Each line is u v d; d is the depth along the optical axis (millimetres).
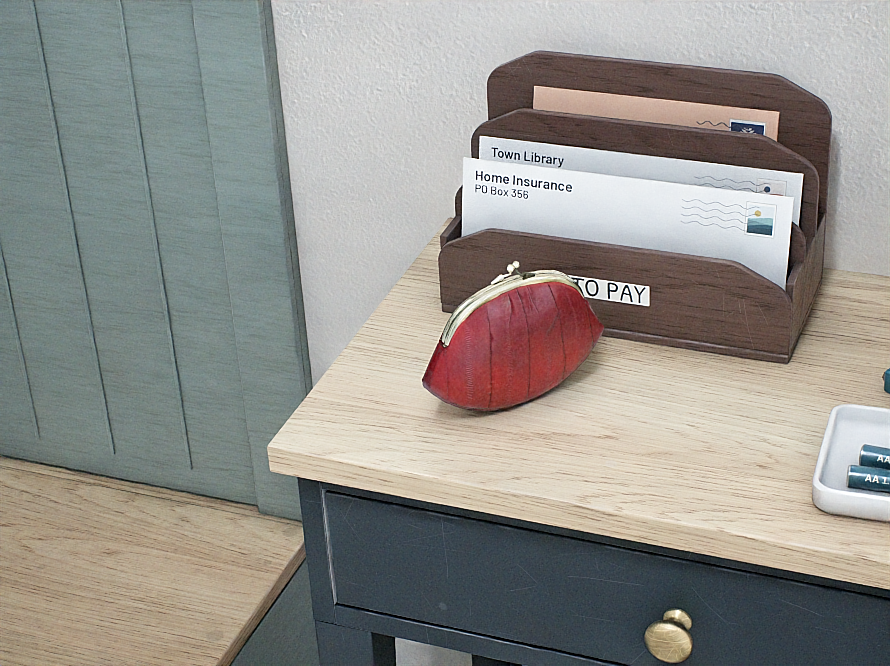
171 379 1686
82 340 1702
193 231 1587
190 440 1717
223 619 1589
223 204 1547
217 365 1656
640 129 1316
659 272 1281
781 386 1260
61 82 1557
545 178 1318
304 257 1575
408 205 1508
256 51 1457
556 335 1235
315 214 1548
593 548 1193
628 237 1310
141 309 1656
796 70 1324
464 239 1327
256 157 1510
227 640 1565
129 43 1511
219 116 1503
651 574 1186
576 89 1362
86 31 1521
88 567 1661
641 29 1353
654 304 1296
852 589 1133
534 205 1328
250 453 1697
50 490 1766
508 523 1208
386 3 1420
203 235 1585
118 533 1702
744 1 1312
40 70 1559
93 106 1558
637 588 1196
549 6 1370
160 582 1637
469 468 1198
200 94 1511
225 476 1724
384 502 1241
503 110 1394
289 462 1232
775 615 1166
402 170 1493
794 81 1329
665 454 1199
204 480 1737
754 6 1311
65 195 1616
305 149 1518
